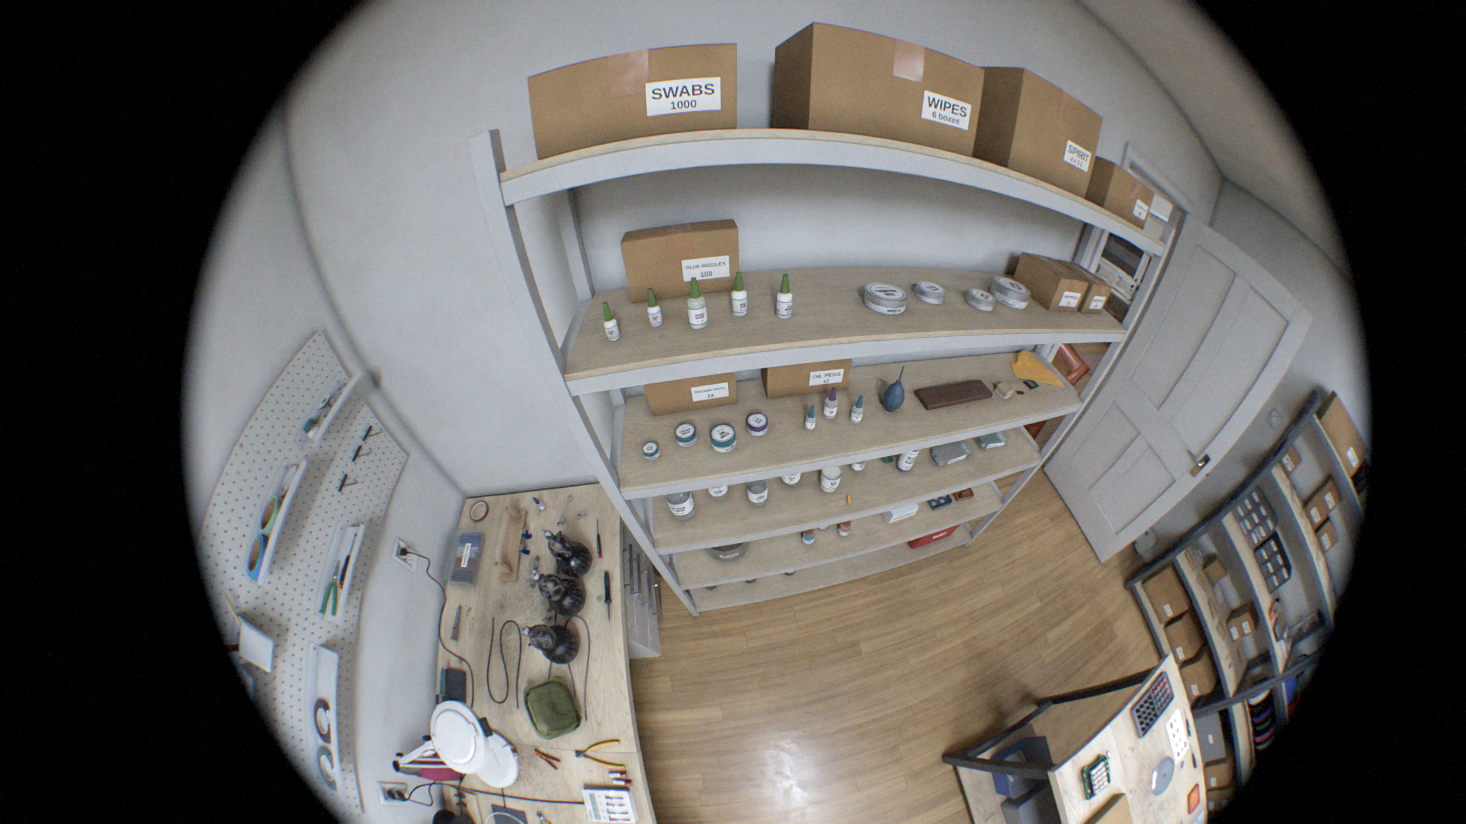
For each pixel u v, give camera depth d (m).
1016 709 1.134
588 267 0.672
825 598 1.649
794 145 0.348
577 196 0.556
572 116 0.286
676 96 0.304
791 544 1.364
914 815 0.833
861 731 1.173
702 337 0.572
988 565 1.732
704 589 1.554
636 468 0.774
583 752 0.554
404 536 0.674
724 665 1.400
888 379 1.015
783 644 1.483
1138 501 1.382
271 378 0.221
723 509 1.067
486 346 0.715
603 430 1.018
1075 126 0.358
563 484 1.149
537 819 0.369
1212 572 0.910
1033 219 0.782
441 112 0.305
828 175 0.647
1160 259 0.563
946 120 0.371
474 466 0.978
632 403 0.921
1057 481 2.060
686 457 0.802
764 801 0.936
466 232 0.512
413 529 0.725
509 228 0.324
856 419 0.876
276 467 0.225
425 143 0.332
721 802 0.922
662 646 1.441
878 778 0.998
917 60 0.299
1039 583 1.615
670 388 0.838
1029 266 0.773
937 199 0.719
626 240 0.574
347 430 0.491
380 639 0.431
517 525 0.993
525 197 0.306
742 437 0.848
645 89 0.288
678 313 0.629
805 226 0.726
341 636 0.292
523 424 0.919
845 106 0.349
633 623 1.008
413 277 0.515
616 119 0.307
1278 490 0.460
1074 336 0.714
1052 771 0.435
